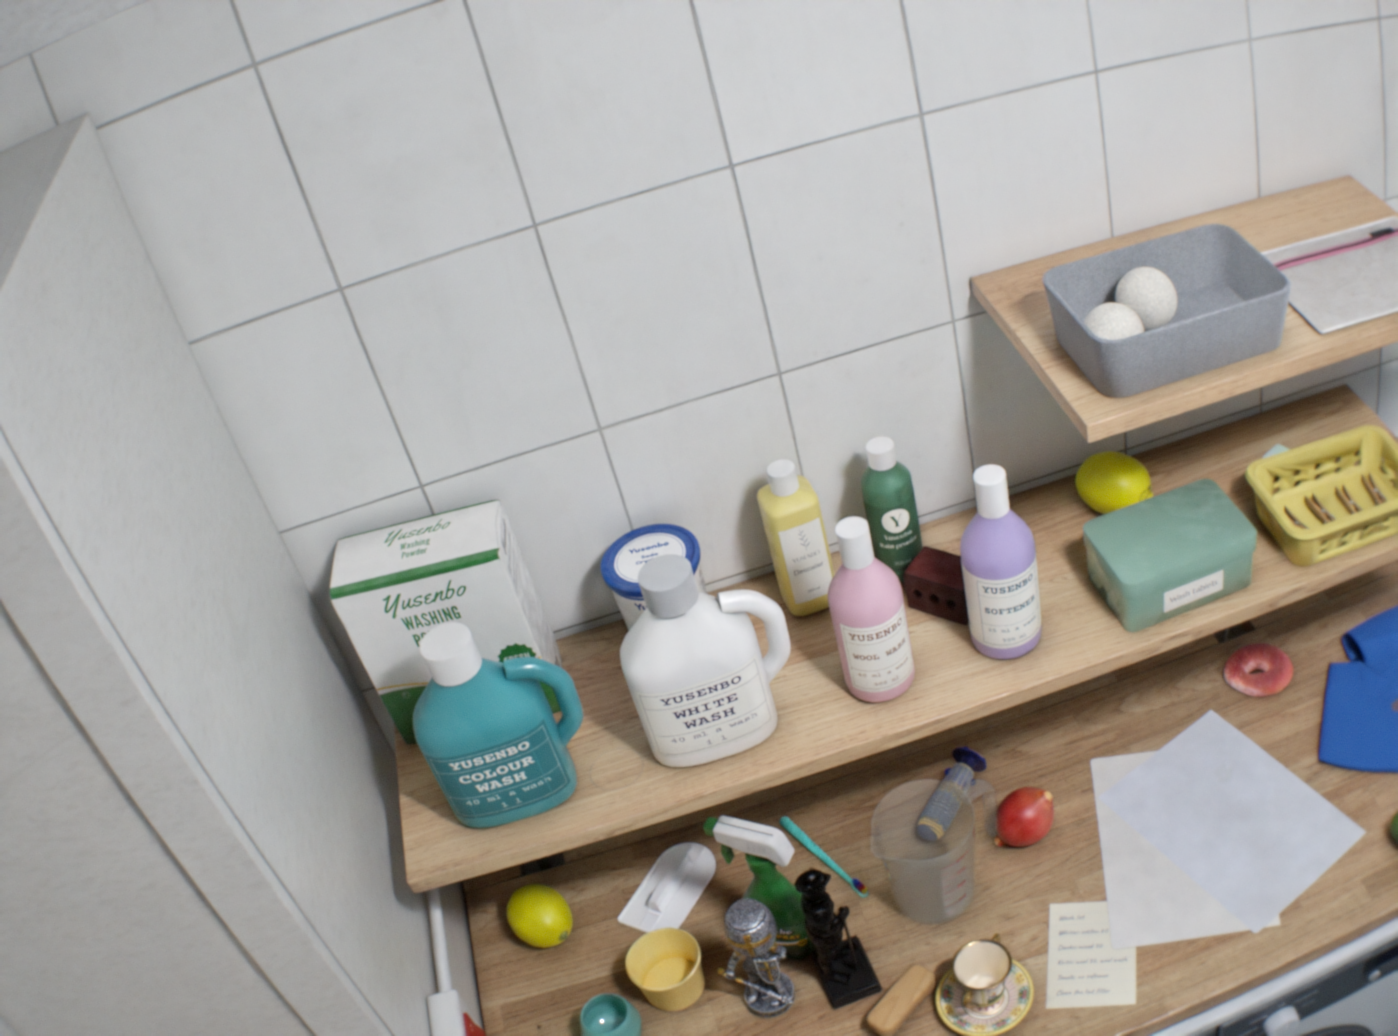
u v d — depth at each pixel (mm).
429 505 1538
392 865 1539
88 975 1161
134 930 1135
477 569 1450
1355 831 1582
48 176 1073
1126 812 1706
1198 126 1448
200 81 1209
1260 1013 1520
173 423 1241
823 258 1459
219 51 1196
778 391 1545
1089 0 1337
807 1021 1590
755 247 1436
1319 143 1488
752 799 1871
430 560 1460
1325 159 1503
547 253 1393
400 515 1537
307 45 1214
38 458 901
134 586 1024
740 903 1525
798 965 1654
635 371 1493
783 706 1520
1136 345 1247
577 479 1558
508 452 1519
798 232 1436
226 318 1356
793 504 1526
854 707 1496
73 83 1176
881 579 1409
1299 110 1457
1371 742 1665
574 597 1653
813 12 1297
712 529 1637
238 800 1108
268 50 1208
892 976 1611
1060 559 1593
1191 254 1373
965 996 1476
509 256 1386
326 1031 1253
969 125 1400
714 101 1333
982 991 1483
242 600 1300
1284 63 1418
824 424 1583
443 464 1511
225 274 1329
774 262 1451
